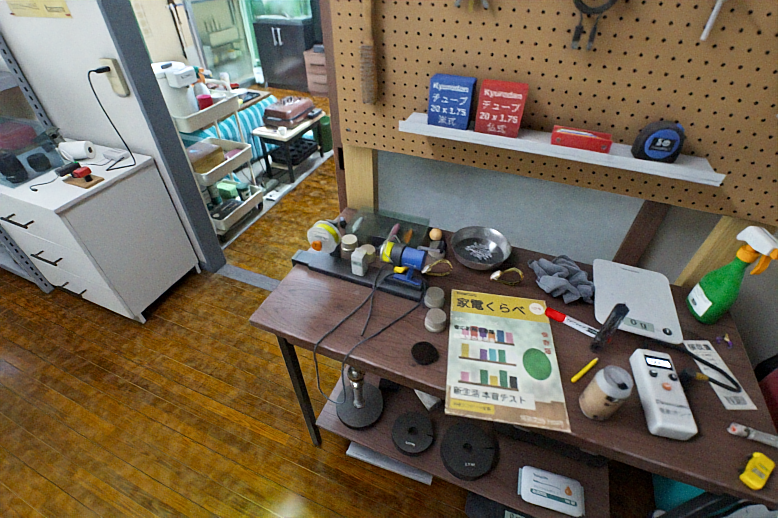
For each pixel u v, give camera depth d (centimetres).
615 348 71.8
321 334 74.4
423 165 102.3
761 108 58.4
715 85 59.0
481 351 71.0
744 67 56.1
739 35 54.0
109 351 153.7
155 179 153.2
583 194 90.3
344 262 88.6
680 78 60.3
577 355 70.6
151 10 434.5
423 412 118.8
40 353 152.3
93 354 152.5
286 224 223.8
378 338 73.7
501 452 109.2
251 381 144.1
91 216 132.1
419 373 67.7
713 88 59.4
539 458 107.8
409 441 108.7
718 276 72.4
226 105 181.9
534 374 67.2
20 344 155.6
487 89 67.2
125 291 152.8
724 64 56.9
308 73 392.6
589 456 103.1
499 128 71.0
